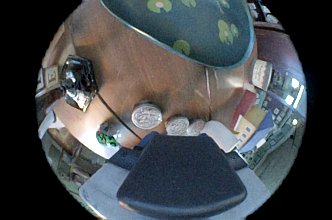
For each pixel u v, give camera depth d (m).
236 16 0.070
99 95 0.096
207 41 0.102
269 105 1.825
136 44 0.081
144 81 0.112
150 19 0.064
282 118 1.038
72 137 0.663
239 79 0.187
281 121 1.095
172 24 0.076
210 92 0.167
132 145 0.172
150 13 0.058
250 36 0.110
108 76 0.088
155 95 0.129
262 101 2.243
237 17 0.072
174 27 0.079
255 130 0.191
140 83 0.111
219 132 0.155
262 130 0.153
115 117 0.122
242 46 0.125
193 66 0.125
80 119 0.091
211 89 0.164
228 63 0.139
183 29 0.084
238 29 0.095
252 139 0.200
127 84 0.105
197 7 0.061
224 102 0.209
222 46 0.114
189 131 0.182
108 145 0.092
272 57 0.342
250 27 0.088
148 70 0.106
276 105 1.388
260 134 0.169
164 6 0.055
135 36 0.075
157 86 0.123
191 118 0.185
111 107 0.111
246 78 0.203
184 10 0.064
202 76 0.140
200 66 0.128
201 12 0.068
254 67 0.162
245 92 0.240
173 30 0.081
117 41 0.069
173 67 0.116
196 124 0.177
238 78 0.183
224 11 0.065
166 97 0.138
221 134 0.149
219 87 0.170
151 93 0.125
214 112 0.213
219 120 0.253
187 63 0.119
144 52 0.091
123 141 0.156
